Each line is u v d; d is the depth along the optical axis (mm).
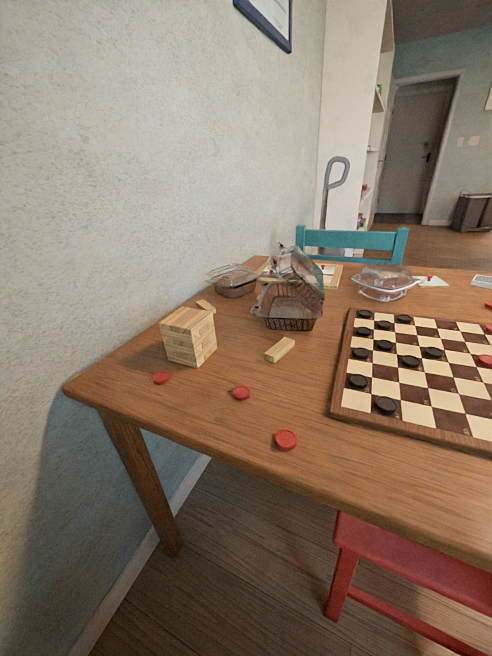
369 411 413
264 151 1172
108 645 736
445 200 4566
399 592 794
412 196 5703
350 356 531
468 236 4043
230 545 915
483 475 335
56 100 453
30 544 543
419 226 4775
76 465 606
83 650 704
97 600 735
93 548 692
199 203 837
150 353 599
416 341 561
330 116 1786
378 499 318
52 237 483
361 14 1515
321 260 1088
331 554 879
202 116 781
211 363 556
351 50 1599
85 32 475
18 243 440
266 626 750
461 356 512
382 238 1002
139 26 563
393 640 716
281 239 1554
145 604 802
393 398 433
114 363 575
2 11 378
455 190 4452
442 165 4373
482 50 3660
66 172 486
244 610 780
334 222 2082
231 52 851
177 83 678
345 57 1623
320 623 749
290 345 576
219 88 828
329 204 2037
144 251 675
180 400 472
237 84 909
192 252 847
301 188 1726
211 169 861
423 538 293
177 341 531
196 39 710
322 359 548
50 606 608
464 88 3887
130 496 783
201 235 873
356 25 1542
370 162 2843
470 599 448
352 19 1538
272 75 1120
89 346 585
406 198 5762
